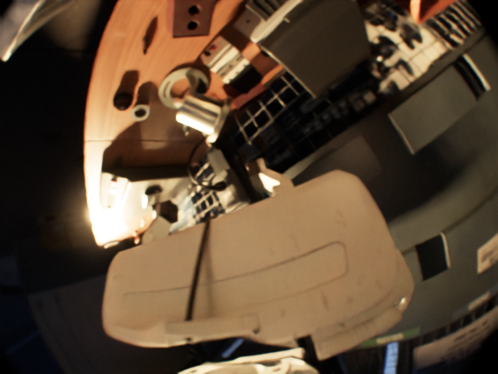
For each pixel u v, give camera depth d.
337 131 1.977
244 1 0.154
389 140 0.257
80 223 1.756
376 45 0.583
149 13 0.122
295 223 0.078
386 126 0.256
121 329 0.061
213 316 0.063
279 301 0.059
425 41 0.266
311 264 0.065
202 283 0.076
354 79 1.461
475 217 0.109
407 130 0.212
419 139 0.198
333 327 0.052
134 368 1.487
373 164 0.270
